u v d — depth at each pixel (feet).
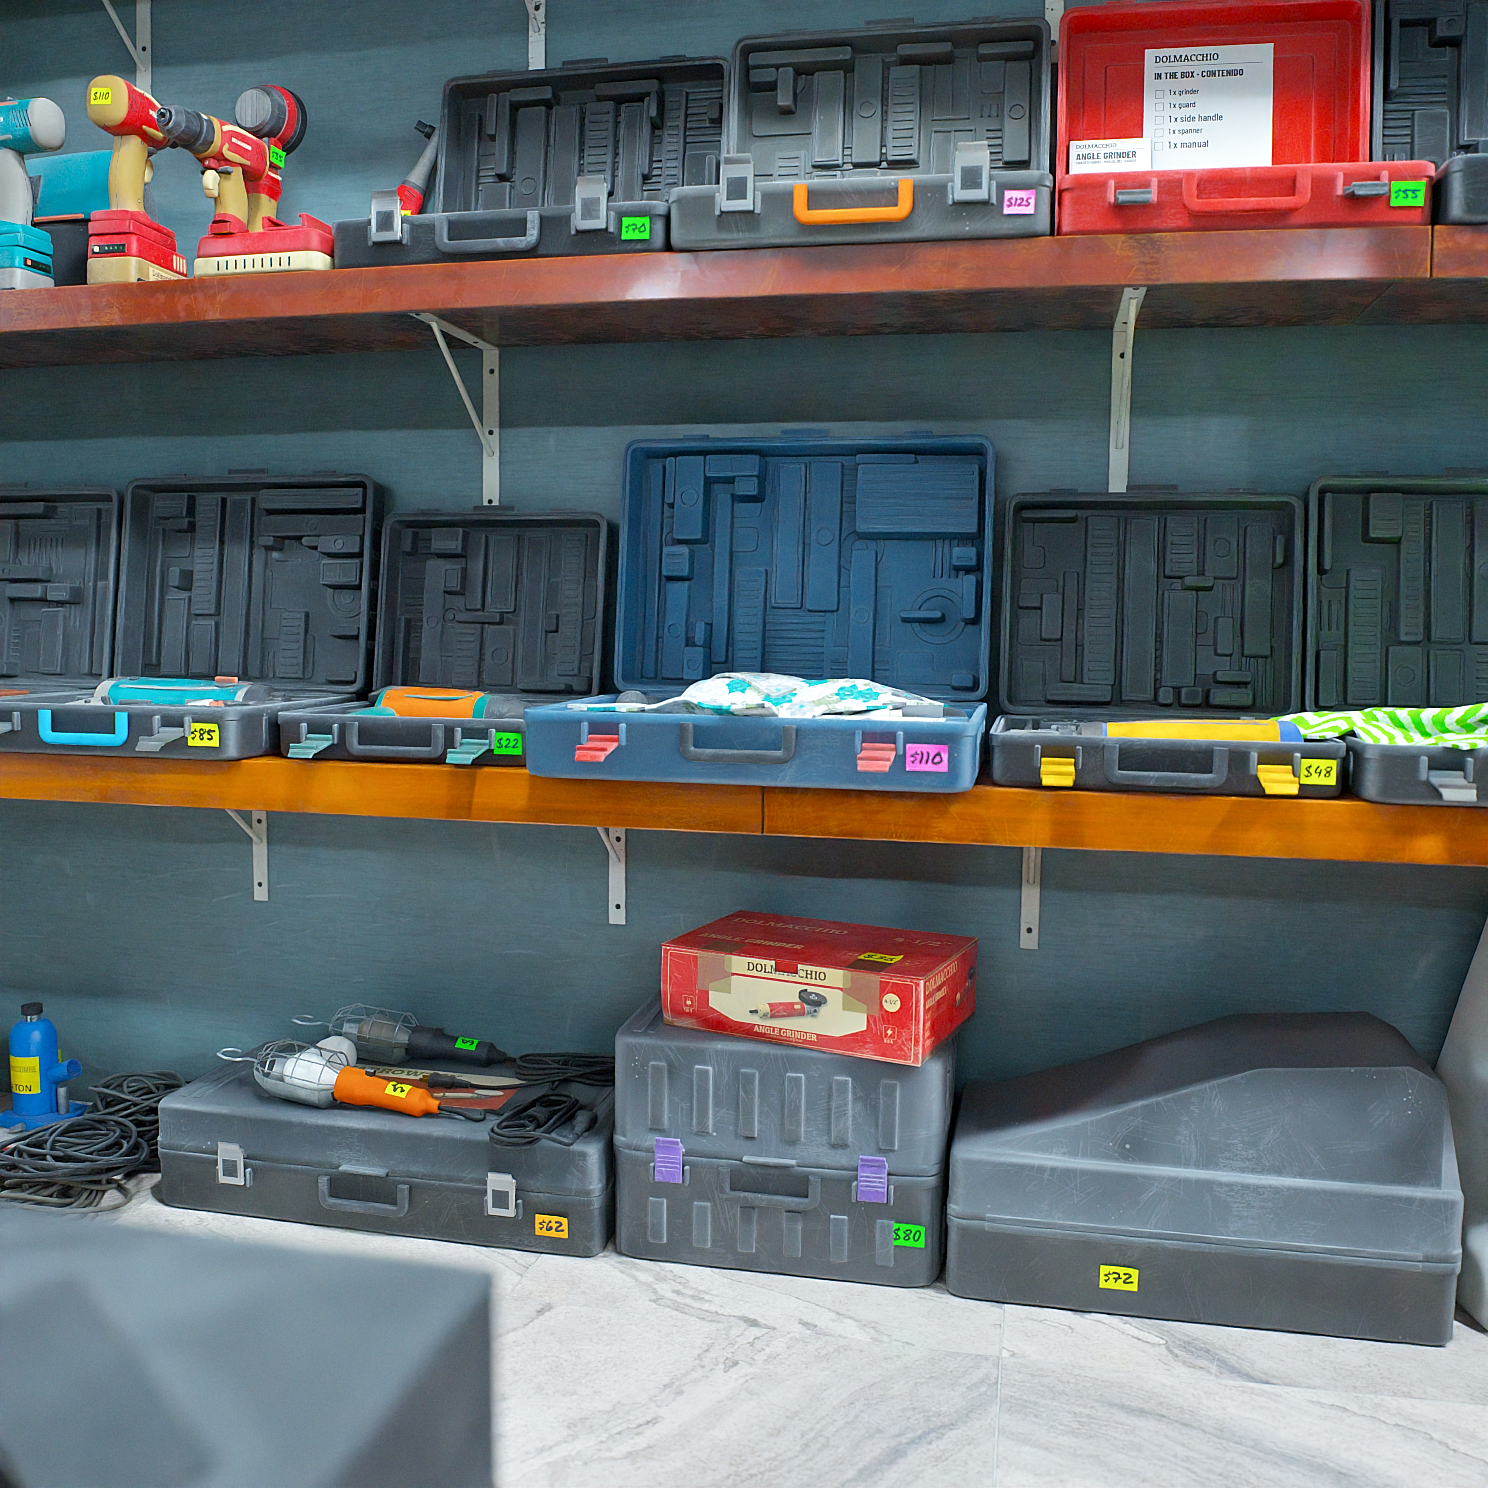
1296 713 5.701
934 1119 5.498
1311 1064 5.213
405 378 6.718
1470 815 4.659
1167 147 5.807
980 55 5.917
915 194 4.832
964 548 6.026
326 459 6.846
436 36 6.528
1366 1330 5.124
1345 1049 5.352
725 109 6.085
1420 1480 4.271
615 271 5.120
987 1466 4.369
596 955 6.780
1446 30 5.474
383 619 6.604
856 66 6.035
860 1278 5.583
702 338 6.337
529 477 6.630
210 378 6.942
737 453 6.337
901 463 6.101
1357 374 5.806
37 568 7.071
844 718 5.139
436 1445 1.225
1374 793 4.684
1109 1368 4.965
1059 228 4.859
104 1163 5.992
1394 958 5.989
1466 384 5.717
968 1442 4.500
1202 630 5.920
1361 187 4.438
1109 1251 5.314
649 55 6.321
